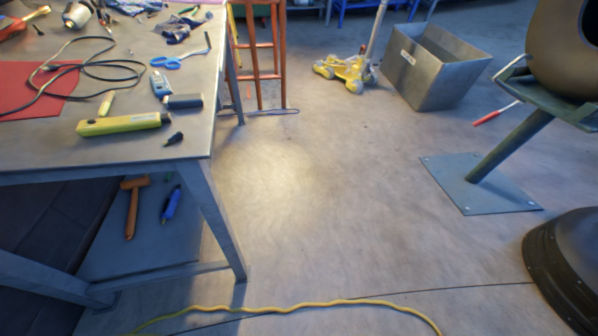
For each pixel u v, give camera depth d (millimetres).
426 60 1966
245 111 2111
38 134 488
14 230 846
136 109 555
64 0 1008
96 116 532
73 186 1059
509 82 1216
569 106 1069
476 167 1508
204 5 1104
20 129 496
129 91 606
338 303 1079
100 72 661
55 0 998
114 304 1091
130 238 1055
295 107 2177
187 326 1033
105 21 863
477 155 1734
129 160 446
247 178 1580
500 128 1965
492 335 1046
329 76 2481
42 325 921
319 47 3124
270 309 1055
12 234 841
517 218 1414
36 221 914
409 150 1789
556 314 1114
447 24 3580
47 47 736
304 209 1417
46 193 949
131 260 1008
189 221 1125
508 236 1338
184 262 1000
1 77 614
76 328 1047
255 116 2070
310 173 1618
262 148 1787
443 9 4027
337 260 1214
